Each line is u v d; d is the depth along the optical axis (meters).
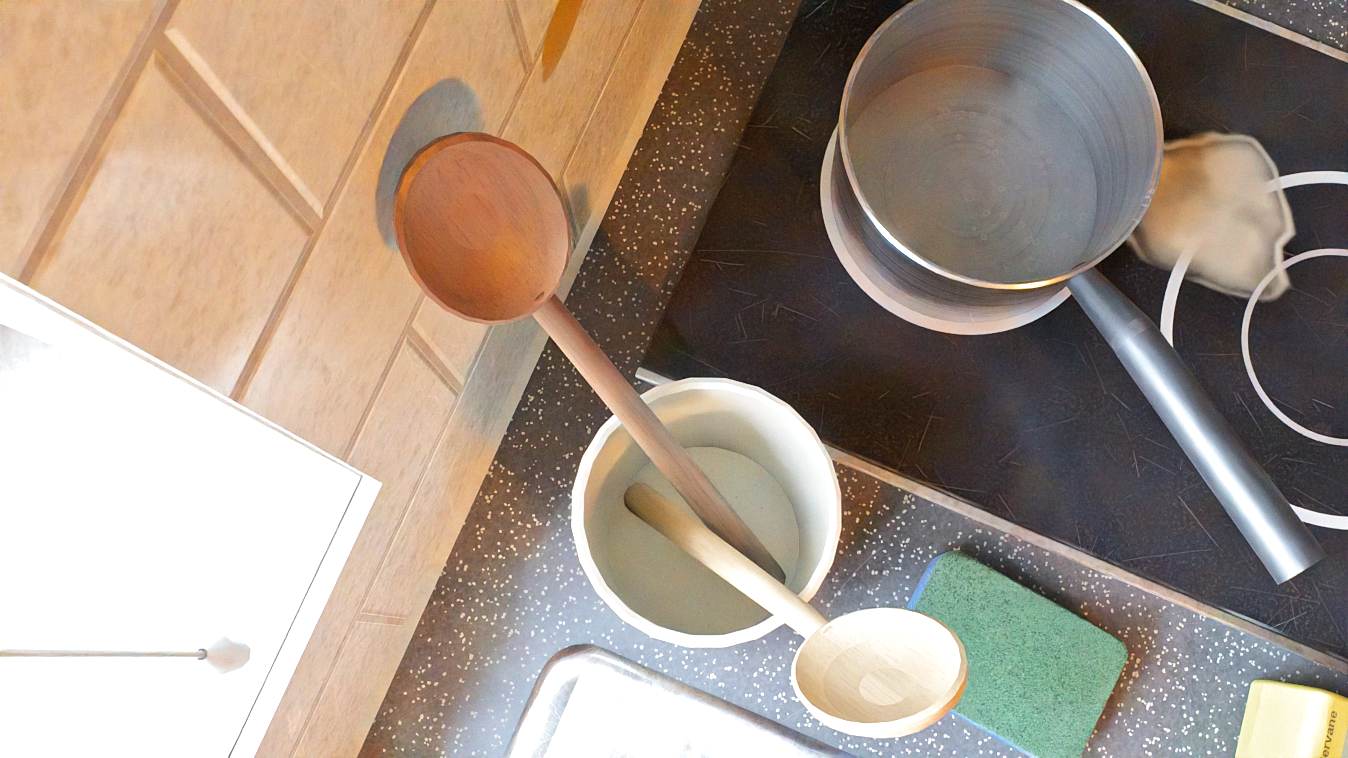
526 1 0.399
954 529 0.601
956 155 0.622
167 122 0.233
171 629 0.447
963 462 0.601
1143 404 0.608
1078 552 0.596
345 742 0.565
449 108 0.371
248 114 0.261
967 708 0.556
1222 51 0.640
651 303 0.616
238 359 0.302
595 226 0.620
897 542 0.600
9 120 0.192
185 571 0.450
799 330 0.610
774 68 0.632
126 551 0.451
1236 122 0.634
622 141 0.619
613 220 0.623
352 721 0.562
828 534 0.459
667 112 0.633
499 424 0.600
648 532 0.590
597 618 0.590
